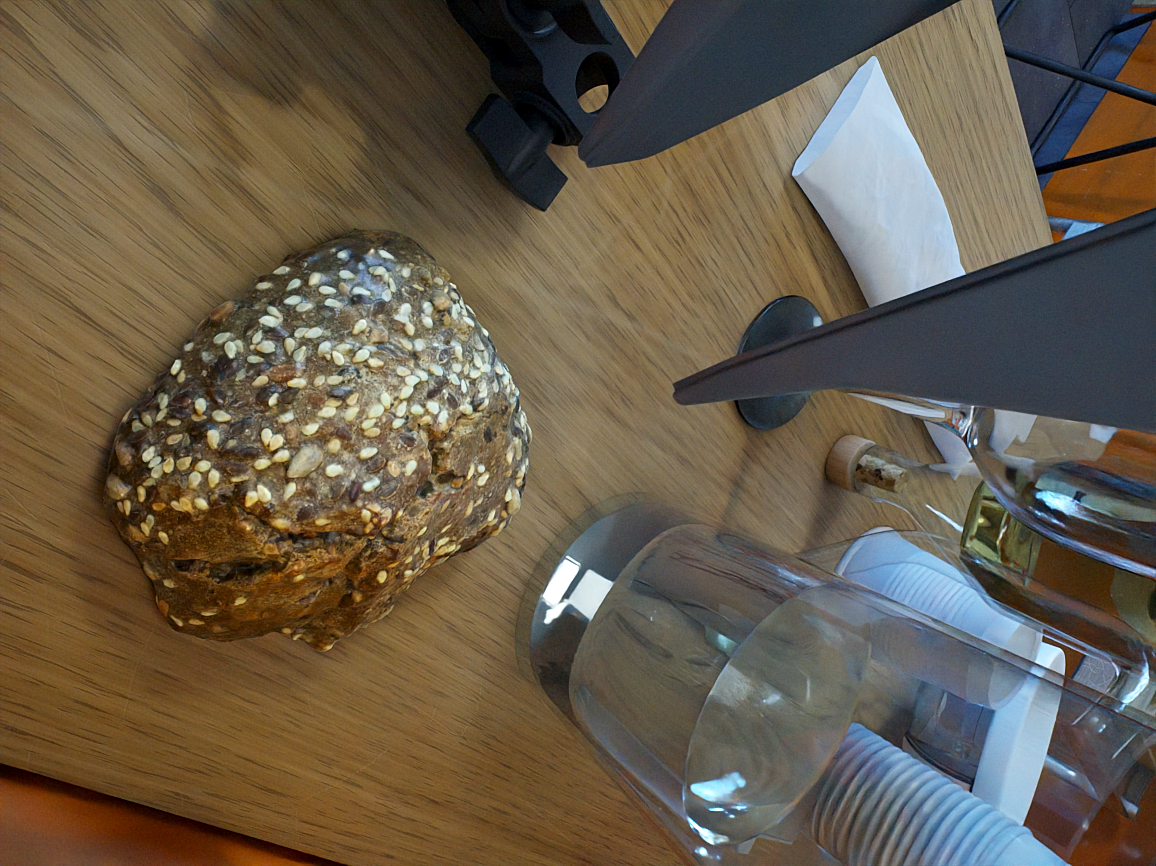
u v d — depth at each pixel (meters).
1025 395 0.078
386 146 0.244
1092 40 2.305
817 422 0.415
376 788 0.310
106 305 0.212
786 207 0.357
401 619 0.295
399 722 0.307
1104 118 2.236
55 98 0.194
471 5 0.231
